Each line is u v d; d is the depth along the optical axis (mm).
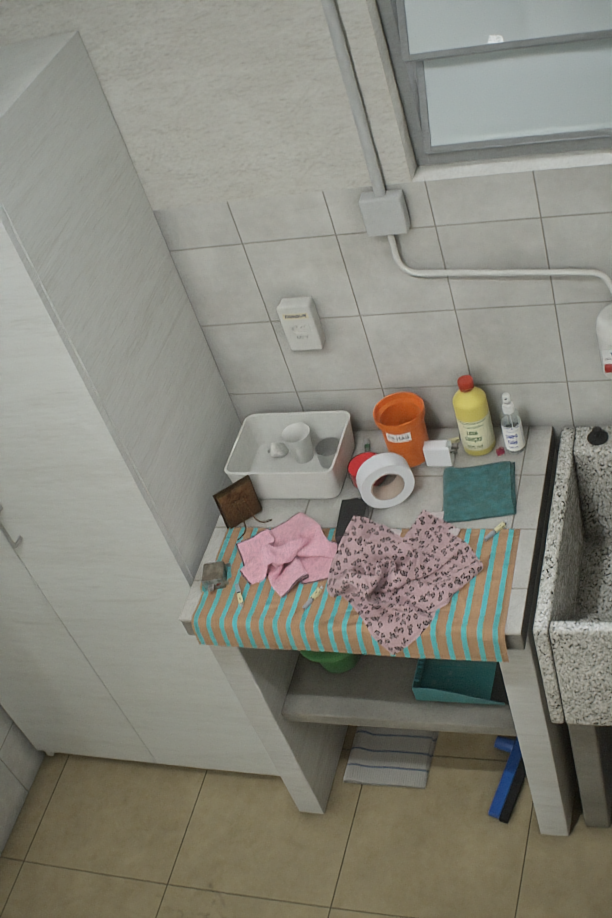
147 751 3040
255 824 2928
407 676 2597
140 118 2114
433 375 2395
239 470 2520
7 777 3112
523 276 2152
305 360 2460
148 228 2250
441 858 2713
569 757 2639
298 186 2137
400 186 2079
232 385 2574
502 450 2373
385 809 2854
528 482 2307
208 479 2494
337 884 2740
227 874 2843
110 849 2992
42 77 1900
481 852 2694
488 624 2076
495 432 2440
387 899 2674
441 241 2144
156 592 2460
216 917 2763
